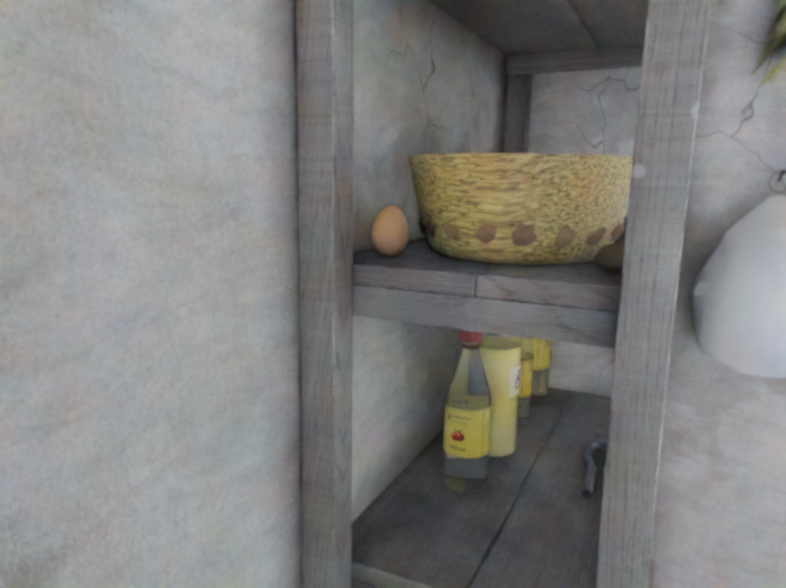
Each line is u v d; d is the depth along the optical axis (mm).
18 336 368
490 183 601
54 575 408
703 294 1082
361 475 812
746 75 1100
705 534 1259
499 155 589
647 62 450
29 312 373
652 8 443
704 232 1168
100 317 418
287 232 603
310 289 608
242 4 515
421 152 885
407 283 607
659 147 455
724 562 1253
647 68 450
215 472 541
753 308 1014
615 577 525
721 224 1154
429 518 784
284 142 584
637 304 480
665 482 1275
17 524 381
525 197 596
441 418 1087
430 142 912
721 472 1226
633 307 482
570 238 613
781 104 1086
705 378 1209
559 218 605
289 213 603
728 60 1108
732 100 1115
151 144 442
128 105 422
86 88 393
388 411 872
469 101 1052
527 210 601
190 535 521
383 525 767
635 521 509
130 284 437
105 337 423
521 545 732
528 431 1056
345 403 642
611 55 1111
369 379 804
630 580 520
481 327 581
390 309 619
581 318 540
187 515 515
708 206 1158
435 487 861
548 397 1219
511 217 608
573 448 994
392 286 615
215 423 535
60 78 377
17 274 364
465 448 831
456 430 831
